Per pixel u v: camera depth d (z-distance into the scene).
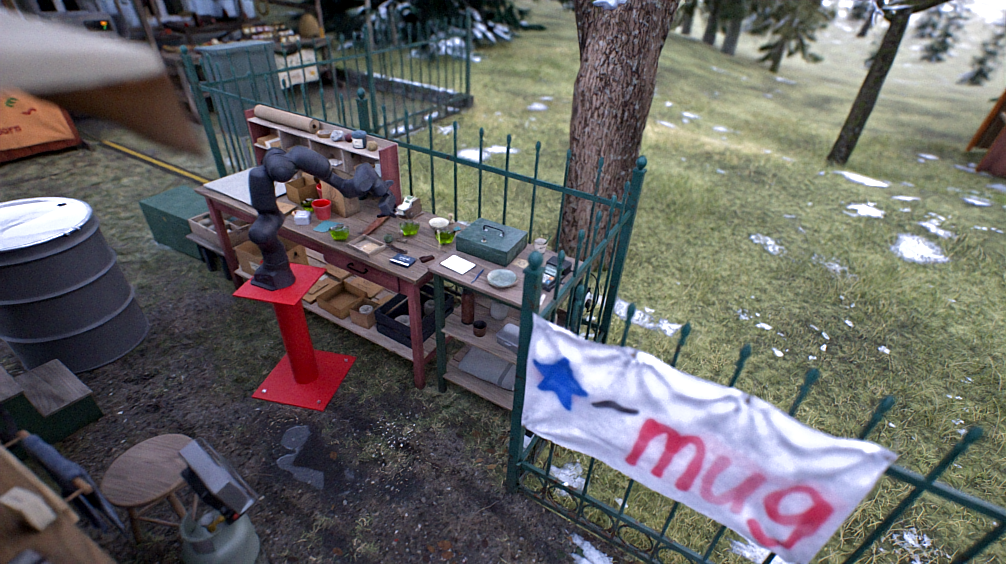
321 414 2.775
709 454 1.570
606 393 1.659
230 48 4.324
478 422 2.791
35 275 2.569
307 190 2.990
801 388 1.384
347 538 2.222
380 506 2.353
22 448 2.439
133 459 1.991
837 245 4.734
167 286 3.653
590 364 1.660
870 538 1.518
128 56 0.621
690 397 1.494
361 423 2.740
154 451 2.024
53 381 2.630
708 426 1.548
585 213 3.884
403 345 2.938
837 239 4.799
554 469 2.562
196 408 2.764
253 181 2.196
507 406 2.695
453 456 2.600
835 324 3.686
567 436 1.885
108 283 2.891
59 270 2.632
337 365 3.074
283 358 3.097
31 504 1.368
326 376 2.994
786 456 1.427
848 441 1.317
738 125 9.856
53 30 0.677
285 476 2.453
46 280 2.608
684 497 1.741
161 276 3.750
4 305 2.580
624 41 3.208
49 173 5.069
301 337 2.743
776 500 1.527
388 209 2.545
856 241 4.736
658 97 10.185
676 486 1.710
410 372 3.070
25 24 0.686
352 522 2.282
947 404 2.984
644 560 2.171
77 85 0.837
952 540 2.383
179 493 2.356
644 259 4.277
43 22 0.729
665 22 3.309
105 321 2.896
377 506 2.352
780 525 1.565
